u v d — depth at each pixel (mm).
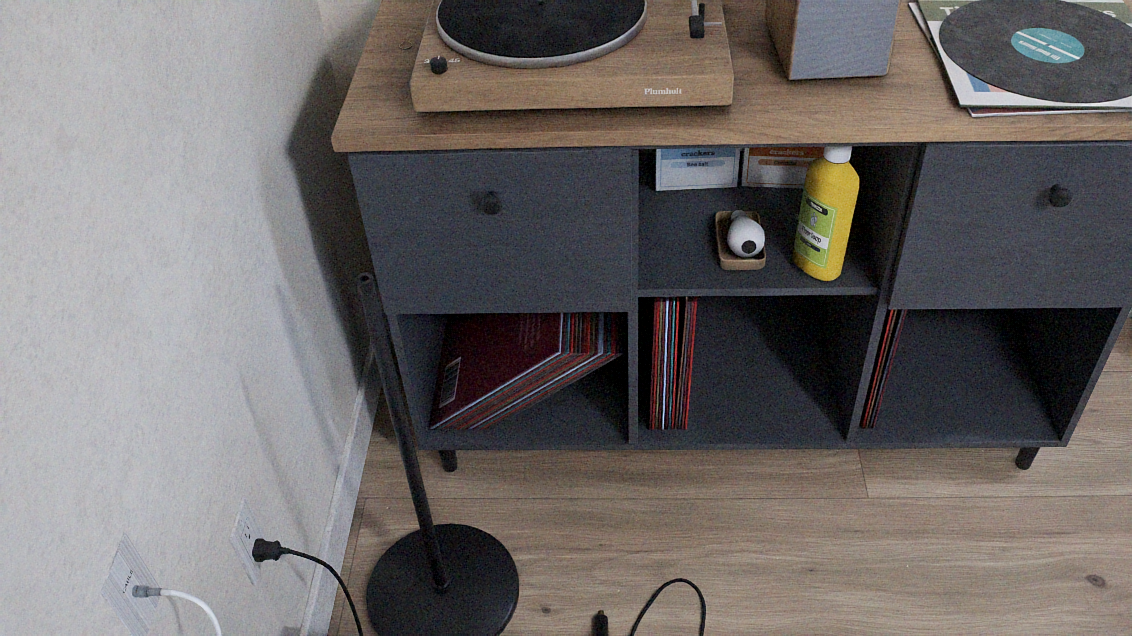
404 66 1451
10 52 822
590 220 1402
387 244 1446
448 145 1329
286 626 1498
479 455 1919
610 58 1317
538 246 1438
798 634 1620
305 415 1606
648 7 1415
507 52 1305
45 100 876
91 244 955
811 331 1952
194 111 1192
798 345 1927
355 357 1910
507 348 1779
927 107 1311
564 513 1814
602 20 1356
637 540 1765
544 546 1766
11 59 824
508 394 1743
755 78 1381
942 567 1693
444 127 1329
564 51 1300
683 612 1659
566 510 1819
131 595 1018
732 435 1777
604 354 1664
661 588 1688
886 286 1494
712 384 1866
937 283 1458
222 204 1277
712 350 1929
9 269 822
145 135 1067
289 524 1521
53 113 889
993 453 1860
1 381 810
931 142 1300
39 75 866
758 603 1664
